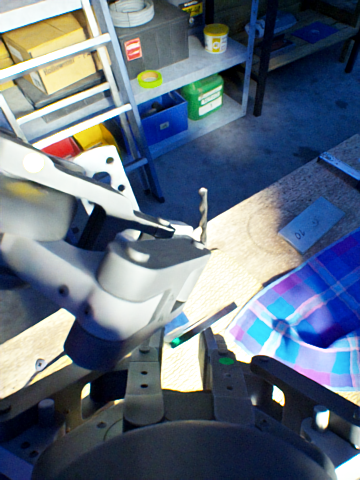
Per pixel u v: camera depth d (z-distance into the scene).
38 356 0.324
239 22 1.912
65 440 0.087
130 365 0.121
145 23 1.280
